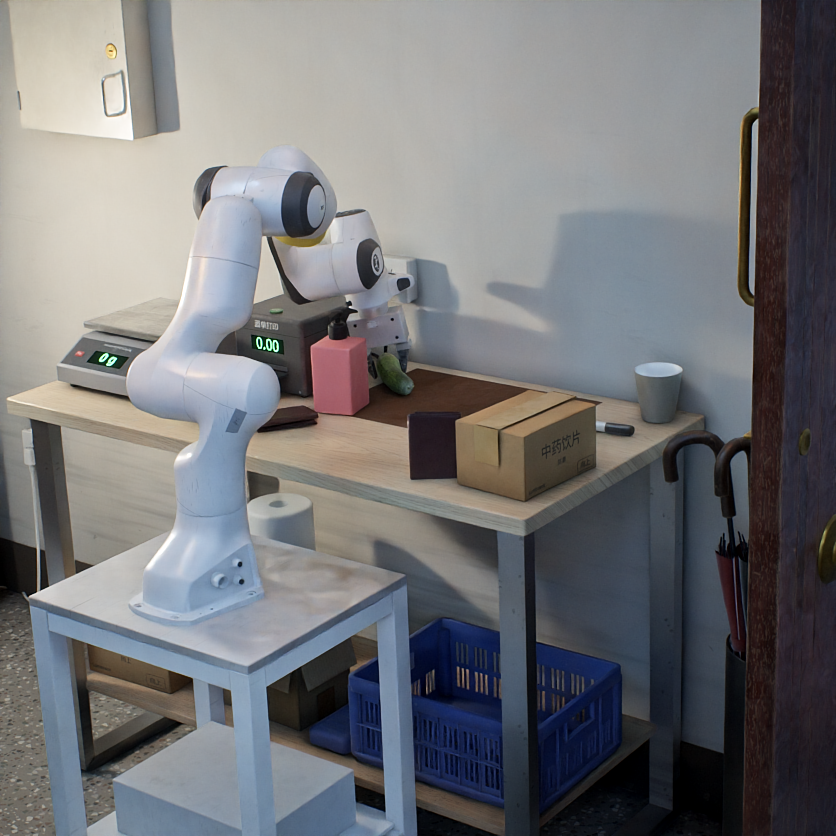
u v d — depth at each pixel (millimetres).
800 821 2315
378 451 3105
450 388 3420
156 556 2858
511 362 3454
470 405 3320
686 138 3098
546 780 3112
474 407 3308
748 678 2193
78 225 4073
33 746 3826
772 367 2055
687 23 3037
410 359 3602
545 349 3398
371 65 3456
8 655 4246
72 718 2994
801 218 2019
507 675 2946
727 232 3101
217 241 2792
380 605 2905
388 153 3491
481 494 2896
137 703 3580
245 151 3710
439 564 3708
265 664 2689
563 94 3220
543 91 3243
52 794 3033
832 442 2203
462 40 3316
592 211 3252
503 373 3473
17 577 4569
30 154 4102
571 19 3167
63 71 3856
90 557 4376
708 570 3318
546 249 3334
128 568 3013
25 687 4087
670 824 3442
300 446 3144
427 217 3478
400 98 3437
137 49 3758
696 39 3035
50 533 3555
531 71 3246
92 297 4112
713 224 3113
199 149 3785
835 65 2032
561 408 2941
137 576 2981
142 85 3786
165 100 3804
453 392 3396
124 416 3335
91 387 3460
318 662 3413
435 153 3424
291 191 2857
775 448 2083
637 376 3172
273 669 2709
